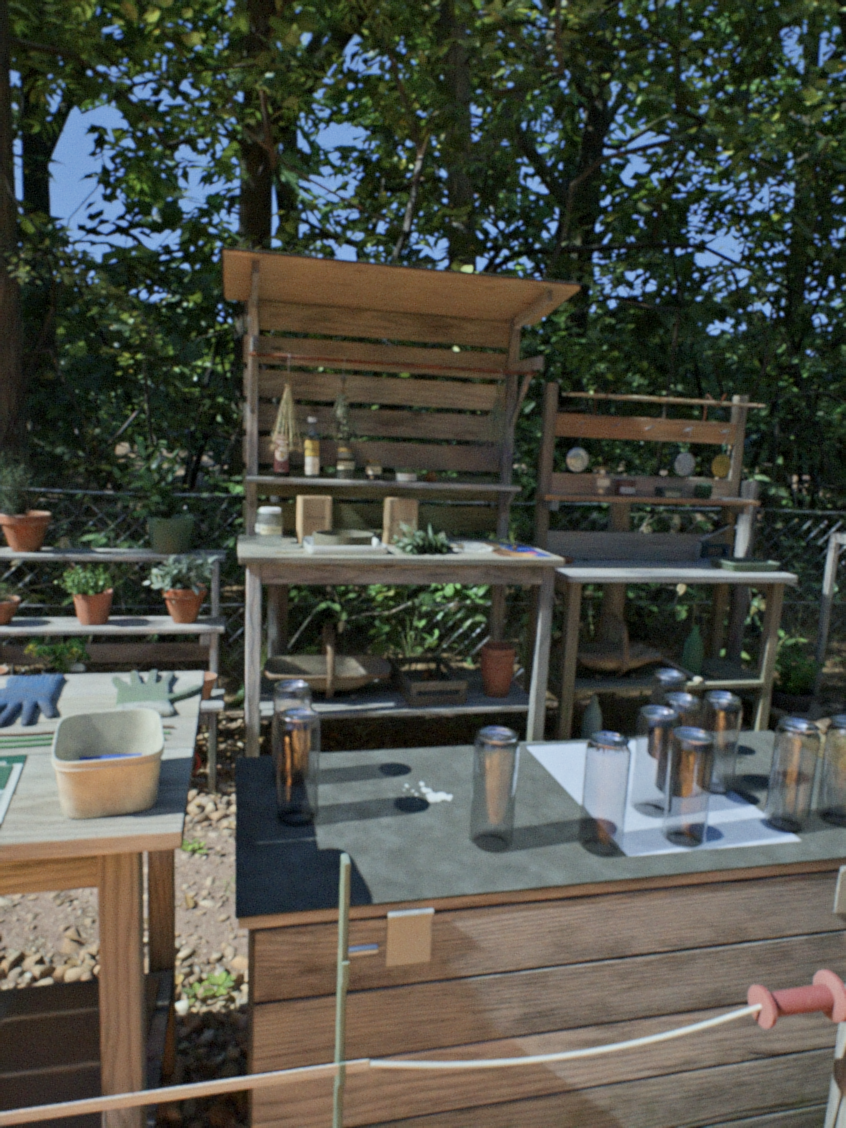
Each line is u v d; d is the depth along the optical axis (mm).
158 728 964
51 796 906
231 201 5572
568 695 3006
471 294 2817
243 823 1188
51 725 1122
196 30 6820
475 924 1043
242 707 3315
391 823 1209
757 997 974
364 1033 1030
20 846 804
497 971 1063
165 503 2768
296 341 2938
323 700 2820
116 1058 907
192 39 3732
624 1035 1132
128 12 3605
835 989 979
